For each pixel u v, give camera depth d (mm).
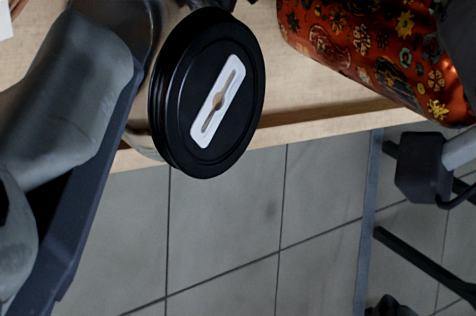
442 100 566
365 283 2174
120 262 1662
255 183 1839
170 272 1750
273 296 1970
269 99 692
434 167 444
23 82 102
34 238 80
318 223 2004
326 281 2079
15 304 85
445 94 563
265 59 678
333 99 740
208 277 1822
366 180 2075
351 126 730
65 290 85
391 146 2011
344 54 623
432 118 584
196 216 1756
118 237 1643
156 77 485
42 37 550
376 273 2200
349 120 726
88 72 109
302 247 1991
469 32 416
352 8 610
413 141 455
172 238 1730
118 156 584
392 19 584
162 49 486
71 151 94
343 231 2071
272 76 687
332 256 2069
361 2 605
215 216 1790
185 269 1774
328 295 2098
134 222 1658
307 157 1922
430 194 452
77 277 1606
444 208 444
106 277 1649
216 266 1829
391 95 607
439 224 2324
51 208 91
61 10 554
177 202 1714
